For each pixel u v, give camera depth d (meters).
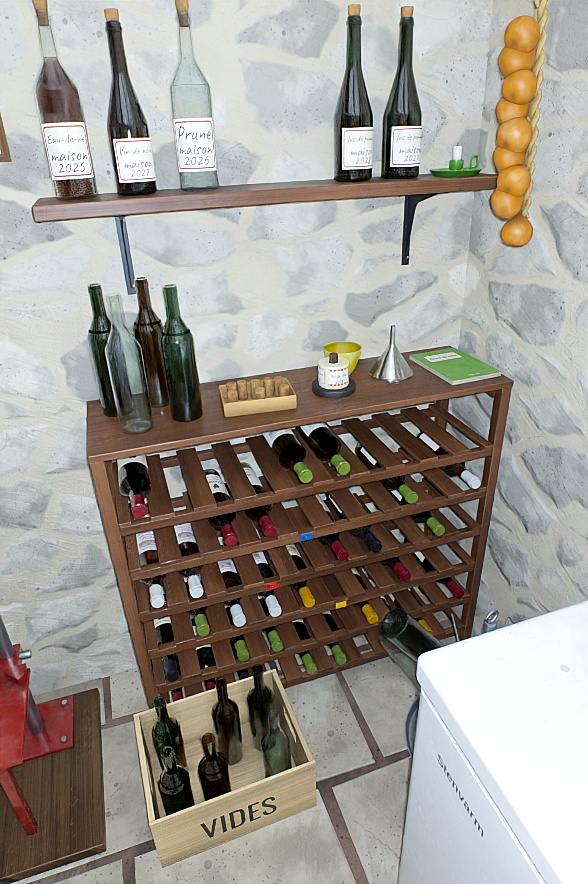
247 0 1.142
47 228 1.211
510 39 0.931
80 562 1.607
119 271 1.297
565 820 0.611
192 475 1.425
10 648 1.450
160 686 1.515
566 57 1.131
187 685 1.667
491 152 1.398
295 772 1.343
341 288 1.491
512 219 1.094
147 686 1.497
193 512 1.305
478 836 0.741
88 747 1.570
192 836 1.312
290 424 1.273
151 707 1.537
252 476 1.545
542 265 1.306
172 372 1.445
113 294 1.315
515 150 1.009
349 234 1.433
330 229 1.411
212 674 1.561
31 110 1.109
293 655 1.752
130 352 1.388
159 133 1.199
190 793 1.475
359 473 1.408
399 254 1.501
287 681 1.673
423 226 1.487
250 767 1.533
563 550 1.414
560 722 0.715
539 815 0.617
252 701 1.619
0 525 1.479
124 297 1.326
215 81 1.189
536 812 0.620
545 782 0.649
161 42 1.128
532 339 1.384
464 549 1.874
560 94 1.163
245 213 1.329
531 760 0.673
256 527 1.680
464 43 1.314
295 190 1.151
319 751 1.576
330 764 1.541
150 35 1.117
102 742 1.622
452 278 1.585
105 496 1.209
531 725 0.713
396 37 1.262
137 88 1.150
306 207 1.368
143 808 1.457
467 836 0.773
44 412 1.385
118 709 1.718
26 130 1.121
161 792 1.480
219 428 1.246
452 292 1.605
